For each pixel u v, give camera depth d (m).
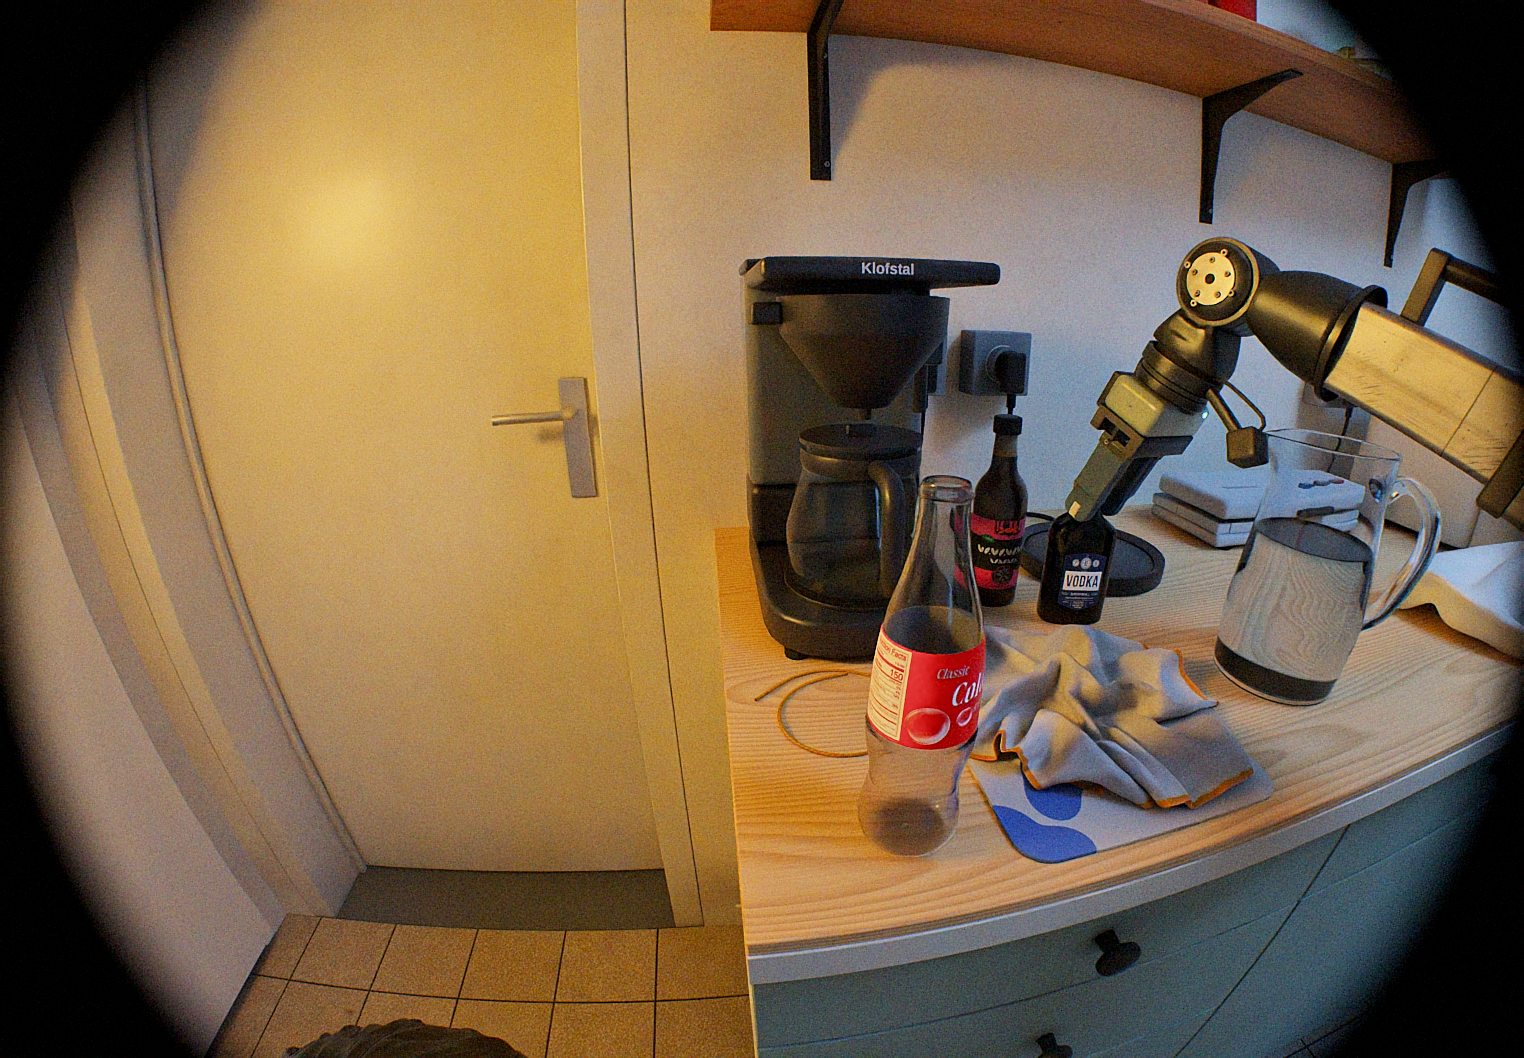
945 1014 0.352
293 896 1.026
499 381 0.865
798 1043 0.349
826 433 0.517
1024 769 0.356
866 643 0.485
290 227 0.734
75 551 0.672
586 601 1.010
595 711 1.092
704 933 1.115
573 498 0.943
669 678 0.898
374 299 0.795
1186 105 0.658
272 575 0.928
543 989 0.972
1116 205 0.707
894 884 0.291
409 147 0.722
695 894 1.090
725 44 0.600
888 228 0.699
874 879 0.295
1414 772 0.308
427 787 1.127
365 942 1.015
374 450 0.877
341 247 0.759
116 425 0.659
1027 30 0.553
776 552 0.623
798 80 0.624
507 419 0.833
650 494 0.794
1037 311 0.754
